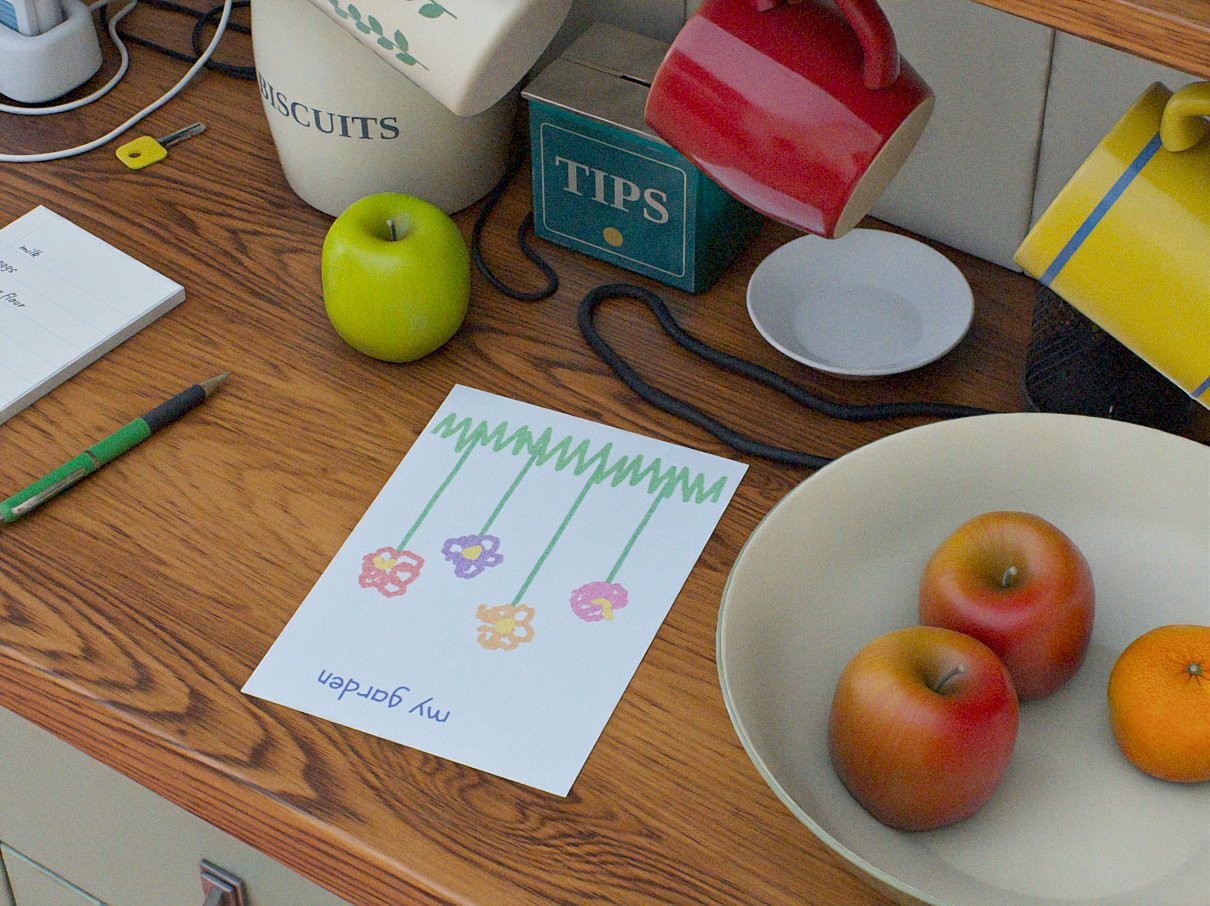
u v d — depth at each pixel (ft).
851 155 3.052
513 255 4.101
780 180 3.089
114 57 4.535
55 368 3.859
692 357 3.909
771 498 3.675
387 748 3.328
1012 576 3.245
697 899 3.142
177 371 3.893
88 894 4.017
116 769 3.475
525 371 3.887
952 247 4.104
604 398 3.840
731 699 3.039
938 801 3.071
